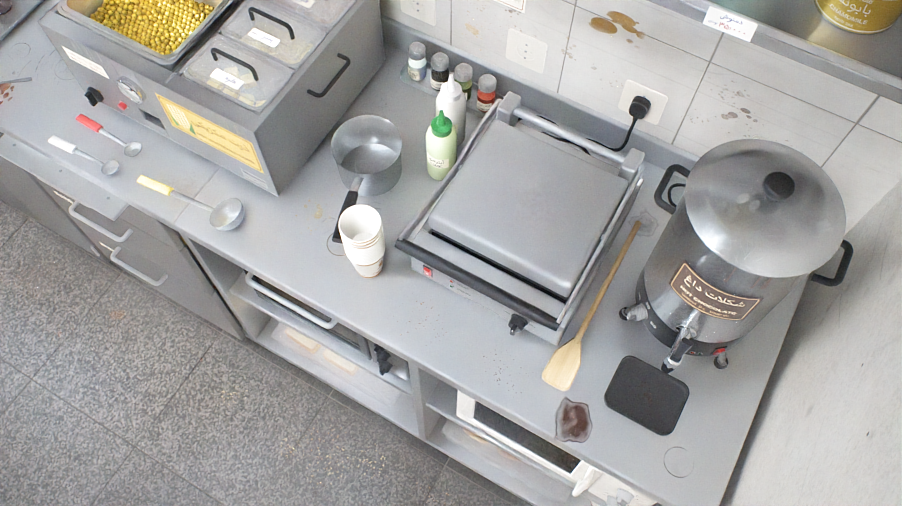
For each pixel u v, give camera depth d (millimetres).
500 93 1617
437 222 1293
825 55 895
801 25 923
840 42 911
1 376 2262
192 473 2138
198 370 2274
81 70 1483
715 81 1297
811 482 971
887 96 896
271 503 2103
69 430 2191
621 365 1347
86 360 2285
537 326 1322
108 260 2300
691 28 1232
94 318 2347
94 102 1523
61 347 2303
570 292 1252
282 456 2161
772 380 1422
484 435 1733
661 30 1268
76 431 2190
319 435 2189
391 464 2154
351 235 1347
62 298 2376
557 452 1591
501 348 1365
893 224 1176
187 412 2216
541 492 1996
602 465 1275
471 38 1541
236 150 1394
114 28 1455
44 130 1572
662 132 1469
